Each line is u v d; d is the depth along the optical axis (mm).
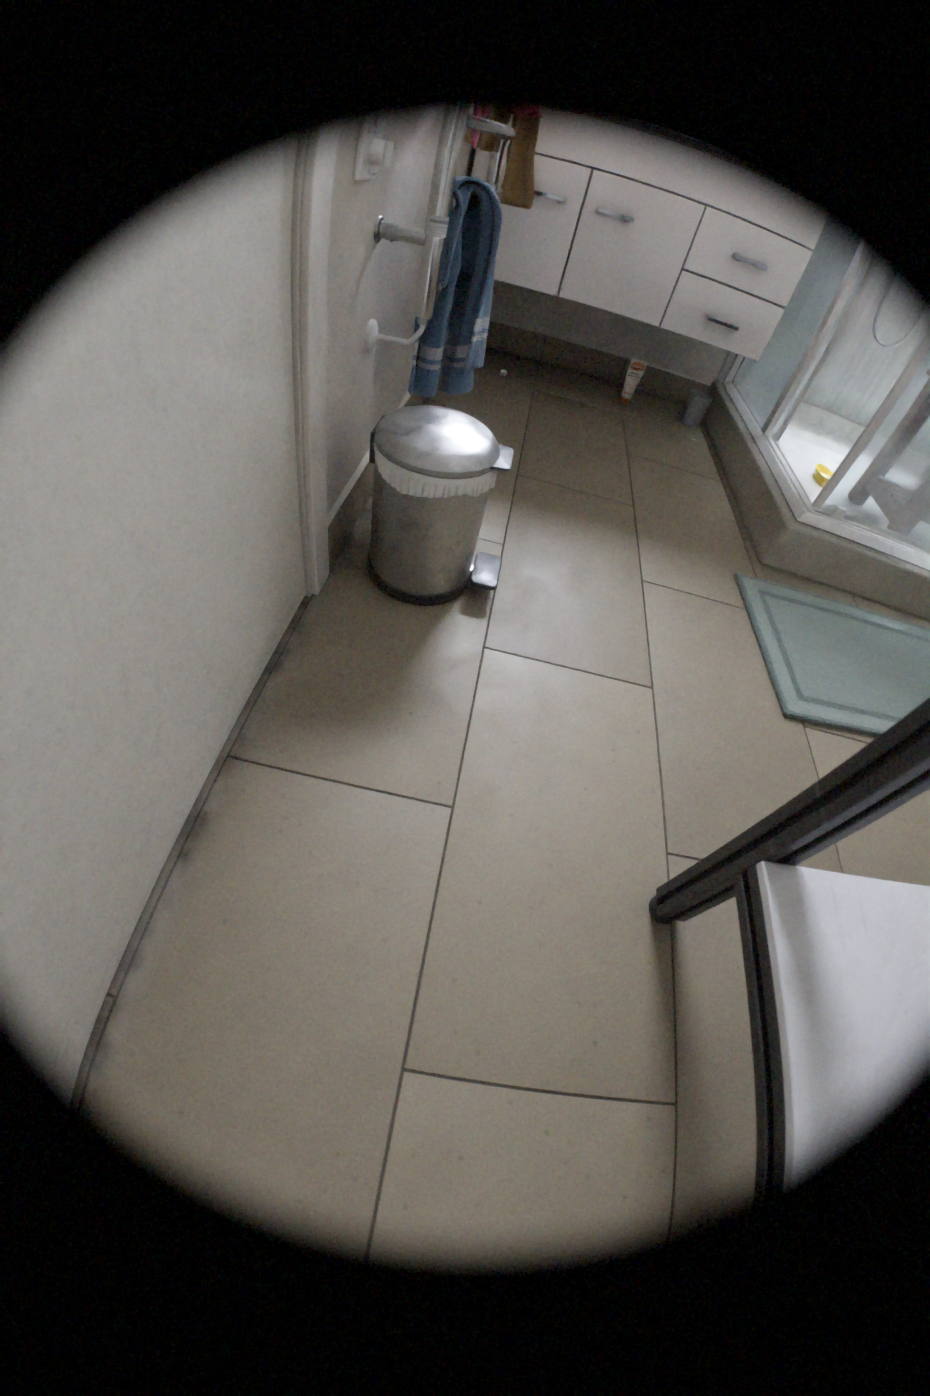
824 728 914
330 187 460
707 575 1141
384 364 927
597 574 1056
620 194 1057
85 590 334
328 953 539
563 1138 470
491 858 643
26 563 274
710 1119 499
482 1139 458
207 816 602
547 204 1100
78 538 313
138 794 465
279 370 533
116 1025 449
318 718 717
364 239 634
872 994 388
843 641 1091
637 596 1038
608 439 1487
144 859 499
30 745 310
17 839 310
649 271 1183
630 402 1731
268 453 569
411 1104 467
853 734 921
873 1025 371
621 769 767
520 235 1163
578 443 1426
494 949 577
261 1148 416
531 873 641
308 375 580
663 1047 541
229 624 586
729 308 1215
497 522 1100
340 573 906
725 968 610
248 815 614
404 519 767
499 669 841
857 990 389
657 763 787
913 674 1079
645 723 832
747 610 1085
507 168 939
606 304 1262
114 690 395
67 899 377
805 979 389
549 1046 524
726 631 1028
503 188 976
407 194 735
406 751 713
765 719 895
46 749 327
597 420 1562
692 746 822
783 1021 368
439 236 660
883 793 346
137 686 428
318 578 838
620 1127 484
